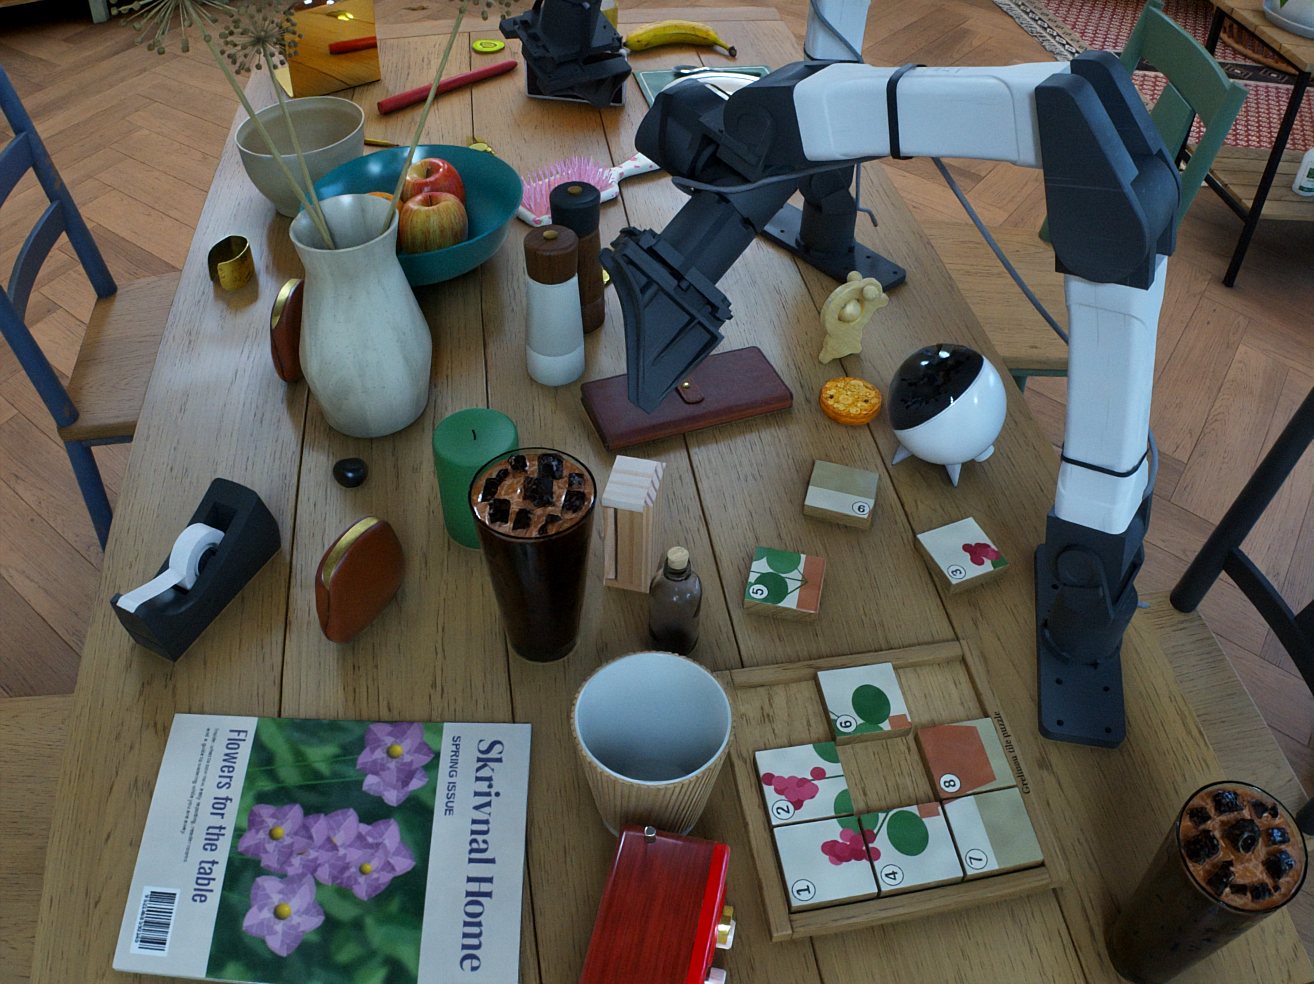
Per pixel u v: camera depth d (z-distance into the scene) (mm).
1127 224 595
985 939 698
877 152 699
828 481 974
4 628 1754
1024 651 868
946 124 654
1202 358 2422
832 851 722
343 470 957
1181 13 4201
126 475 969
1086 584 778
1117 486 729
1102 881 727
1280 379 2389
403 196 1171
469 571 906
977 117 637
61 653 1727
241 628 854
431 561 912
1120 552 751
